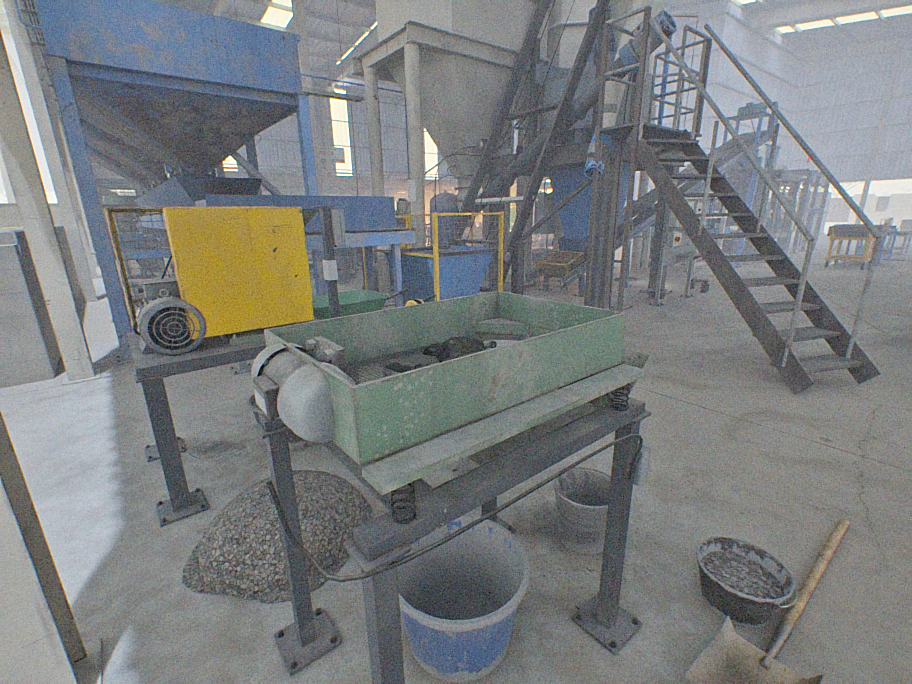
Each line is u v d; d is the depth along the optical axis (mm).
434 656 1282
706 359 4126
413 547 1536
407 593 1499
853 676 1314
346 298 4514
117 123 4705
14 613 1110
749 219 4238
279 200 4008
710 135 18292
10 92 3250
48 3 3632
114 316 4264
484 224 9417
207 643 1455
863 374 3429
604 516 1719
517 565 1445
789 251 14314
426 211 22222
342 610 1568
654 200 8792
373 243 4606
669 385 3529
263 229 2156
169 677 1349
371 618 798
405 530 768
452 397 867
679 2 17708
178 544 1902
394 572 781
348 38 18184
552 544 1861
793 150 23639
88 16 3794
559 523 1847
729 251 11366
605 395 1530
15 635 1121
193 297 2030
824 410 3042
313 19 16577
